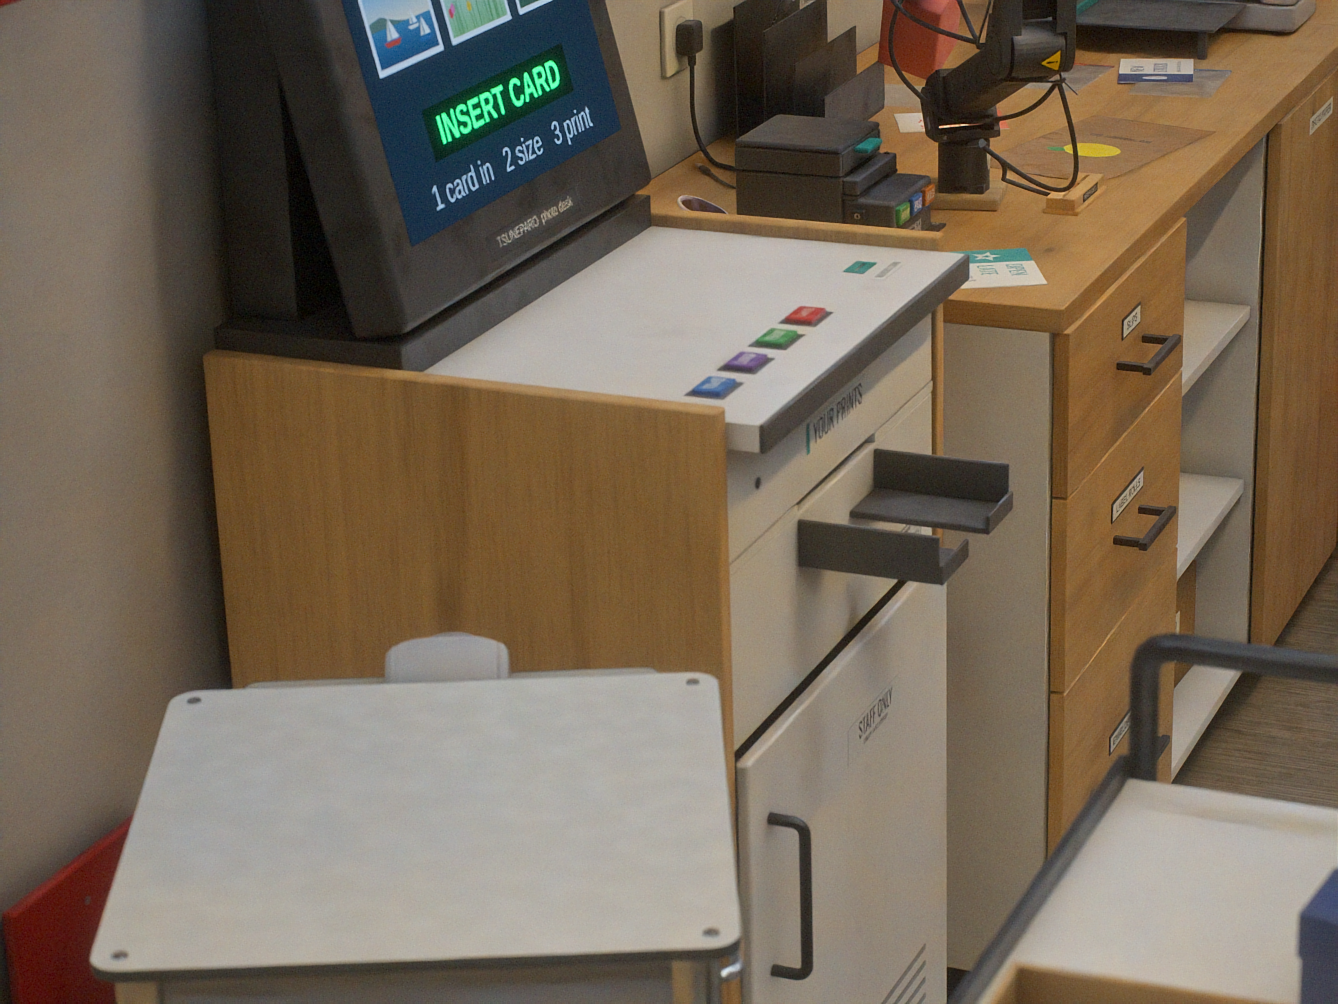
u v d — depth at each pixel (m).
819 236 3.242
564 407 2.756
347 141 2.782
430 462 2.833
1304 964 1.838
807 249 3.216
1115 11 4.449
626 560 2.783
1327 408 4.607
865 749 3.130
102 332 2.795
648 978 2.090
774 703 2.924
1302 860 2.103
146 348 2.865
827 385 2.838
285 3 2.758
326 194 2.808
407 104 2.869
